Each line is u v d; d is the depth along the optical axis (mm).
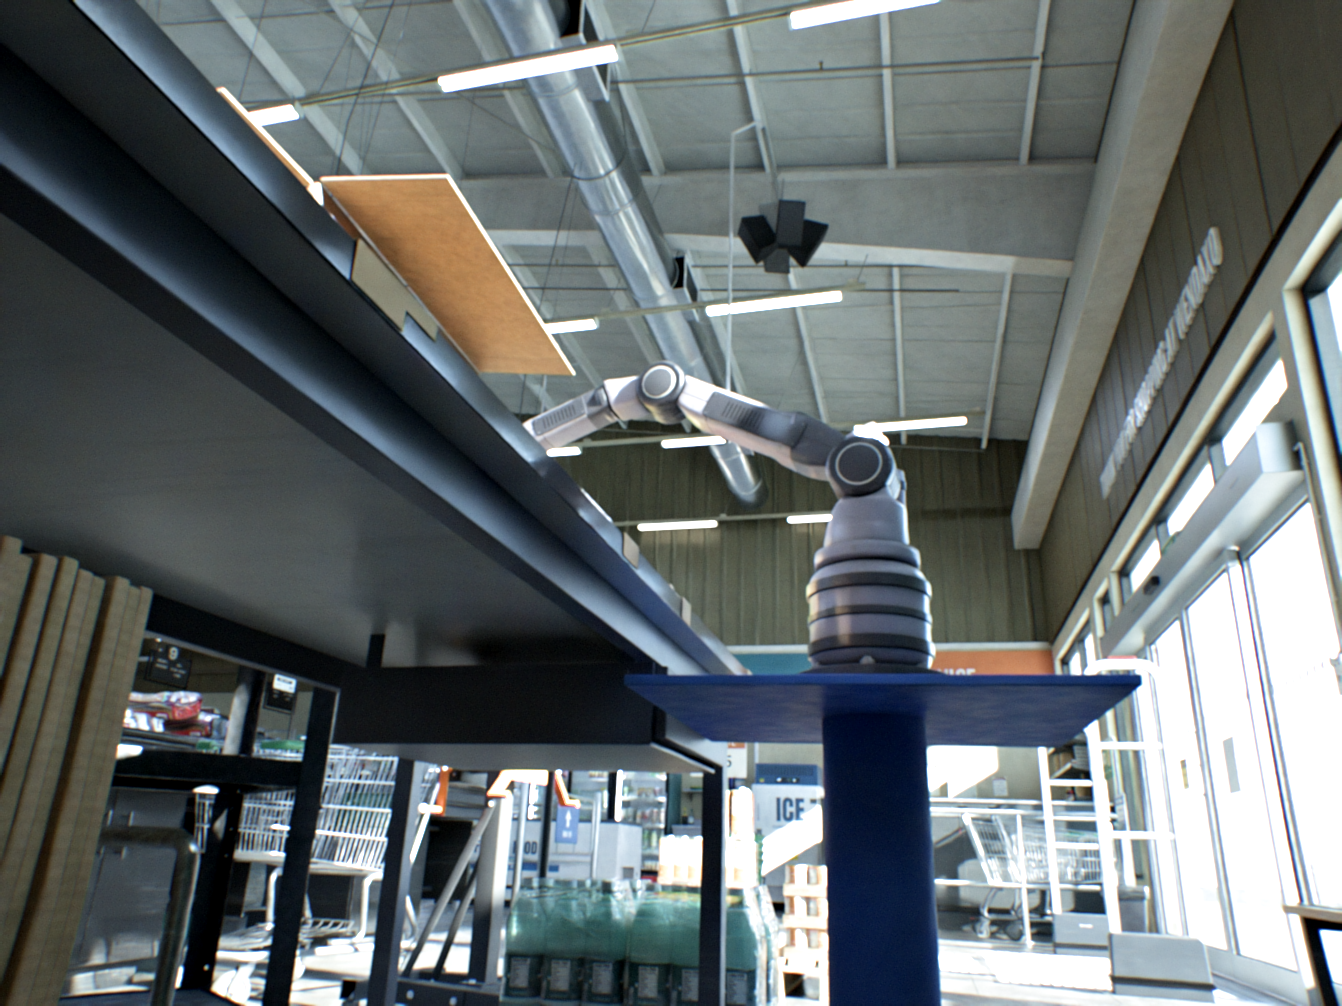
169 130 444
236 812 2316
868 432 1852
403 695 1428
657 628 1354
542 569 940
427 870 5879
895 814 1154
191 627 1338
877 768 1172
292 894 1841
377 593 1238
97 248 446
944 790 11648
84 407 733
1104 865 4628
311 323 594
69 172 426
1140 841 7533
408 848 1858
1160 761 6641
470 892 3053
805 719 1270
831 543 1311
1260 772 4683
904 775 1172
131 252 457
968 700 1072
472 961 2876
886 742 1182
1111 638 7495
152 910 3642
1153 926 7241
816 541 13166
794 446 1382
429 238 927
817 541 13163
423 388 680
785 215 7225
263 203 492
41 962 484
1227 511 4609
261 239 521
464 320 1073
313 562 1112
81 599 513
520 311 1034
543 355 1124
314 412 605
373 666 1457
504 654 1597
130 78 415
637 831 10075
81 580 514
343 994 2817
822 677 1022
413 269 986
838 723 1215
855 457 1331
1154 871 7290
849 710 1180
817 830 11147
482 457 795
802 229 7262
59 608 499
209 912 2242
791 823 11245
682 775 12518
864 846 1148
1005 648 12010
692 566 13517
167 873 3722
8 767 468
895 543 1267
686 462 14092
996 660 11961
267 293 554
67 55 405
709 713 1255
